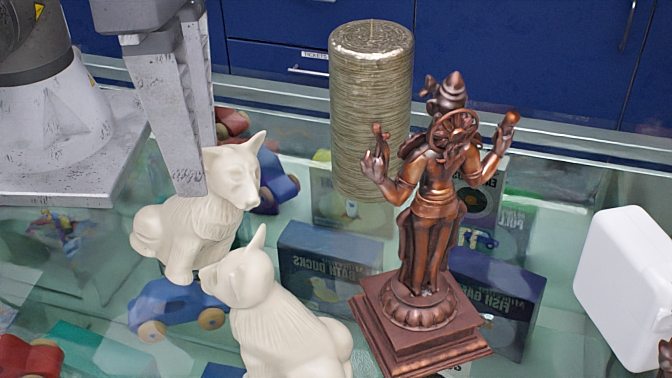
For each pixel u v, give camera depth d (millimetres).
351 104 526
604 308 451
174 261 453
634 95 1798
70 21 2248
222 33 2087
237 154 427
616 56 1749
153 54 349
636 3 1652
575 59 1788
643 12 1660
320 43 2001
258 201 425
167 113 377
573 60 1791
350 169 568
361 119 532
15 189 584
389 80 511
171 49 349
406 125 554
